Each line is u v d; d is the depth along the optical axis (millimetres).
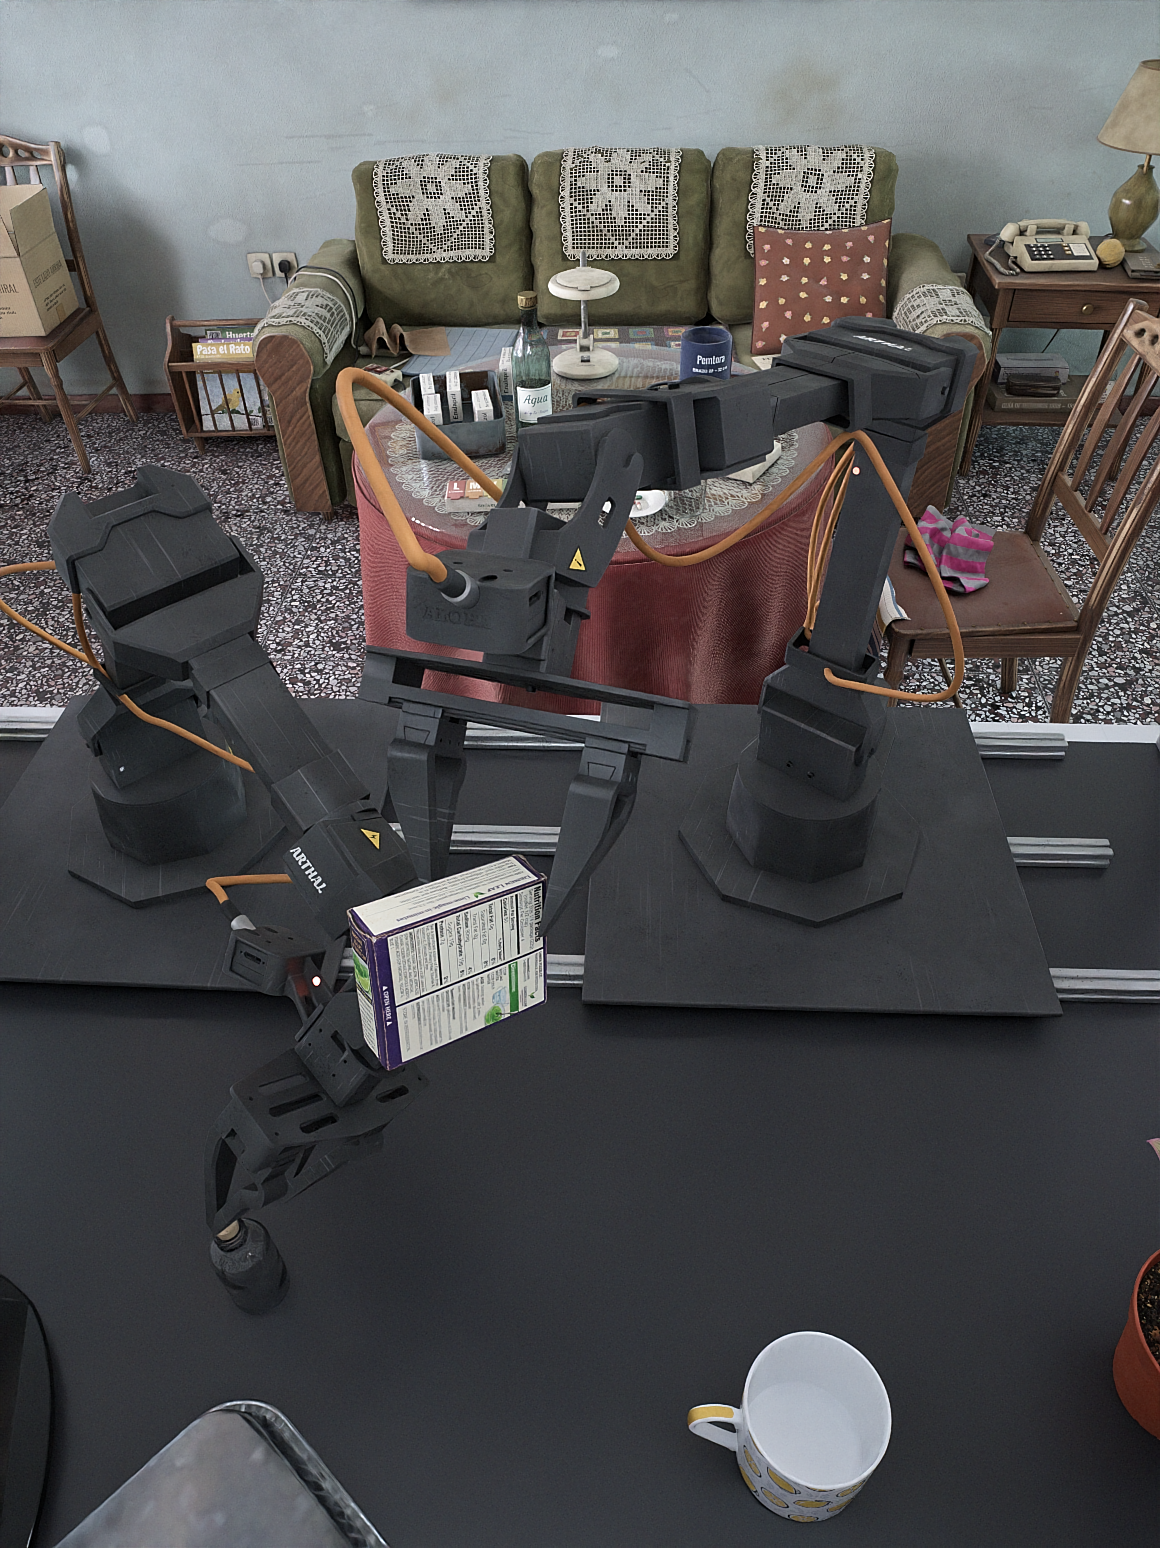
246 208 3466
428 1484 628
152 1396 667
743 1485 623
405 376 3044
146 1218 755
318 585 3043
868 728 843
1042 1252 718
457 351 3151
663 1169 772
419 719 476
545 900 470
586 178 3032
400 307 3262
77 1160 789
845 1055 837
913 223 3357
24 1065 851
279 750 619
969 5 2950
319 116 3265
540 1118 805
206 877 949
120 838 956
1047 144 3173
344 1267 726
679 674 1857
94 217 3513
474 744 1114
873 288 2988
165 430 3850
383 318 3293
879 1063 830
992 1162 767
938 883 930
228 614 643
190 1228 749
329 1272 724
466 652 1946
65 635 2901
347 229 3492
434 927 453
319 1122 611
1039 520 2272
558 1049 849
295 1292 714
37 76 3231
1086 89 3066
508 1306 704
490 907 467
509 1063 841
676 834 983
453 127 3263
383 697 482
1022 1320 686
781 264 3022
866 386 617
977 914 903
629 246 3118
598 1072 833
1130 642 2733
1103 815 1021
